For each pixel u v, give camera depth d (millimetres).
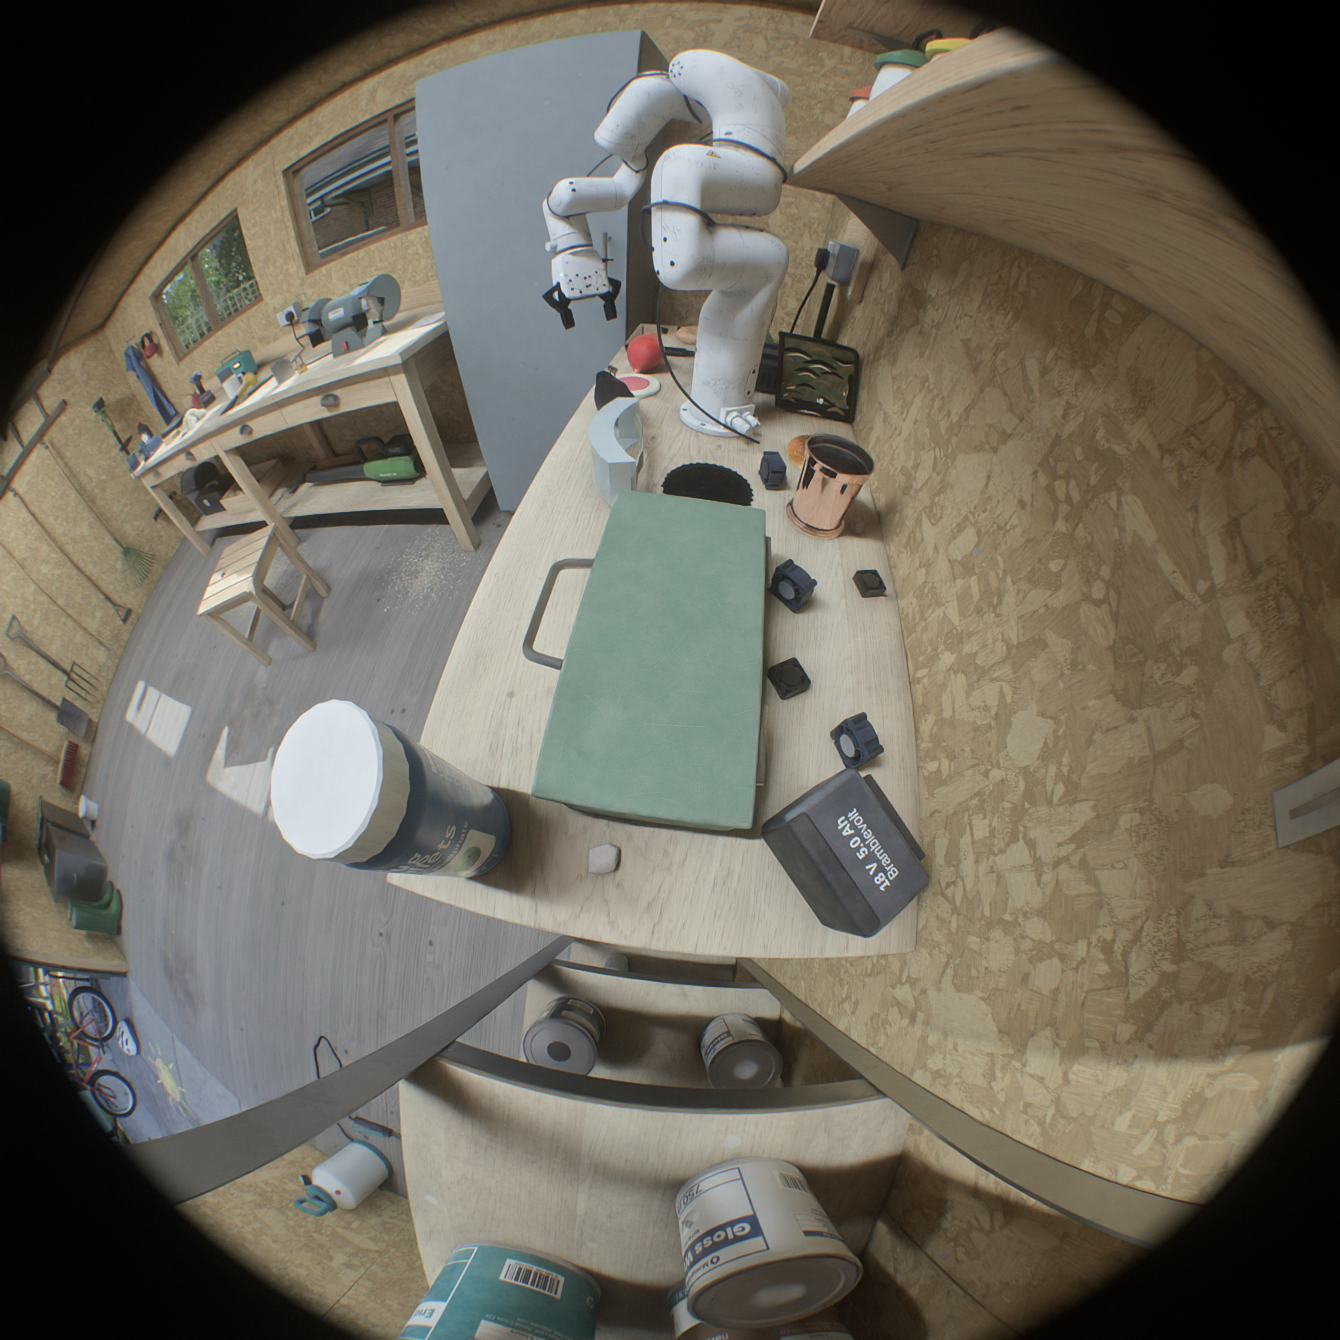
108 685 943
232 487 1296
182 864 778
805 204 655
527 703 359
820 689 389
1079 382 150
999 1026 164
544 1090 195
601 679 293
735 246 295
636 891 301
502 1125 171
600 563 337
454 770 237
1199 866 77
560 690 286
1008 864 217
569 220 402
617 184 354
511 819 315
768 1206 116
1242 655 69
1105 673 162
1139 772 129
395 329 826
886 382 477
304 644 1216
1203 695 93
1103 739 159
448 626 1373
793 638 411
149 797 829
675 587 332
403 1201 396
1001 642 266
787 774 351
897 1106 192
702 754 276
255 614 1140
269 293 607
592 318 825
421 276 841
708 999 546
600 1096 202
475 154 321
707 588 334
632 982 550
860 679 397
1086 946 129
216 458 1289
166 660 1138
